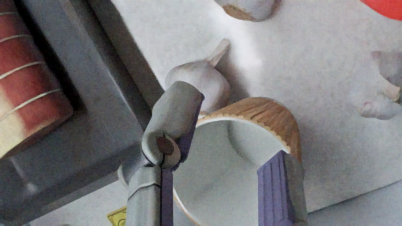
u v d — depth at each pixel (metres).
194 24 0.378
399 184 0.353
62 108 0.407
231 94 0.387
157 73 0.406
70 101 0.452
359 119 0.352
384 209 0.329
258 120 0.272
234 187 0.358
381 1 0.178
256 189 0.356
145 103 0.410
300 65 0.356
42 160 0.496
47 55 0.444
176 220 0.406
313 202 0.391
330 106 0.358
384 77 0.292
